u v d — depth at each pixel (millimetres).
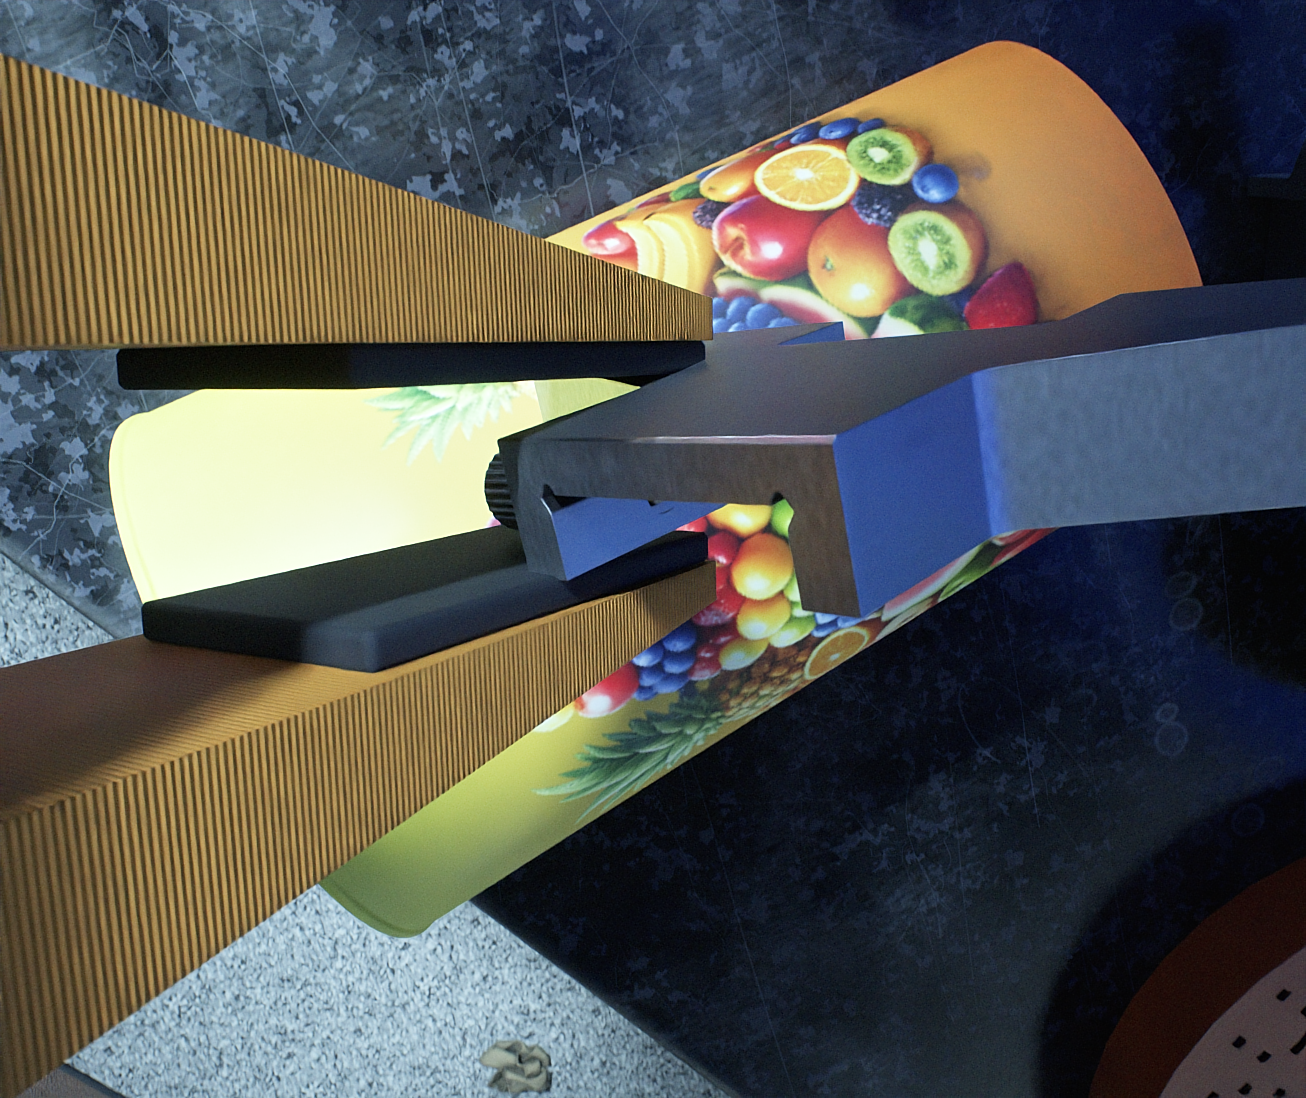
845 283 141
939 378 56
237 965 1262
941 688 234
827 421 52
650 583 74
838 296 140
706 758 232
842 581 51
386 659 54
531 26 184
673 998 249
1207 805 253
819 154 151
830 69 193
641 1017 250
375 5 180
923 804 243
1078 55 198
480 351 59
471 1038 1337
